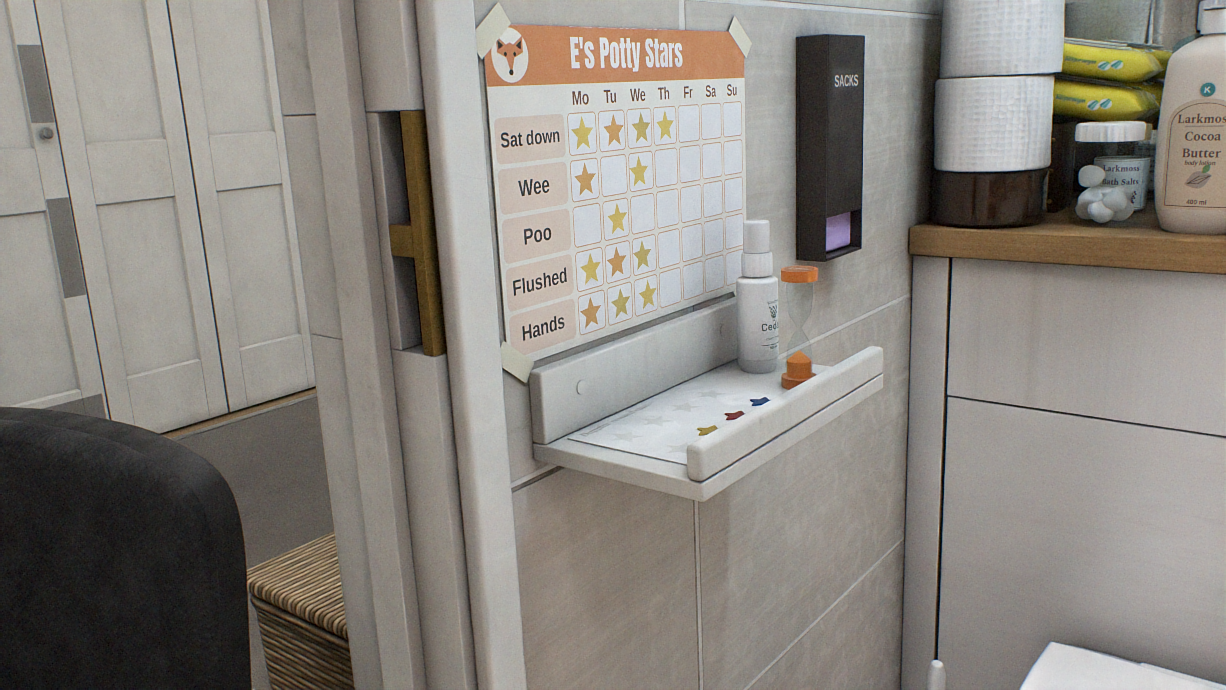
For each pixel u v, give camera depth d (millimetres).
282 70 600
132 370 3175
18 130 2832
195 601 646
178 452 699
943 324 1135
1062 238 1020
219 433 3261
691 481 573
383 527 621
